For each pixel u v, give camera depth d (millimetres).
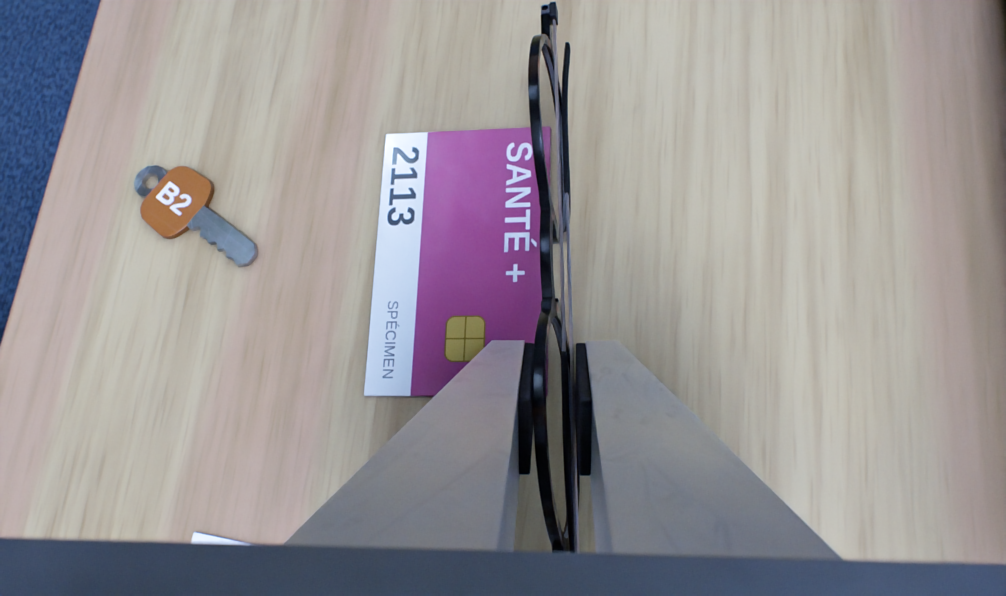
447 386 145
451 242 251
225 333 254
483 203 253
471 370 153
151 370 254
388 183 260
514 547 221
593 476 135
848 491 213
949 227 230
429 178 259
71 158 284
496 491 105
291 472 237
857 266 230
